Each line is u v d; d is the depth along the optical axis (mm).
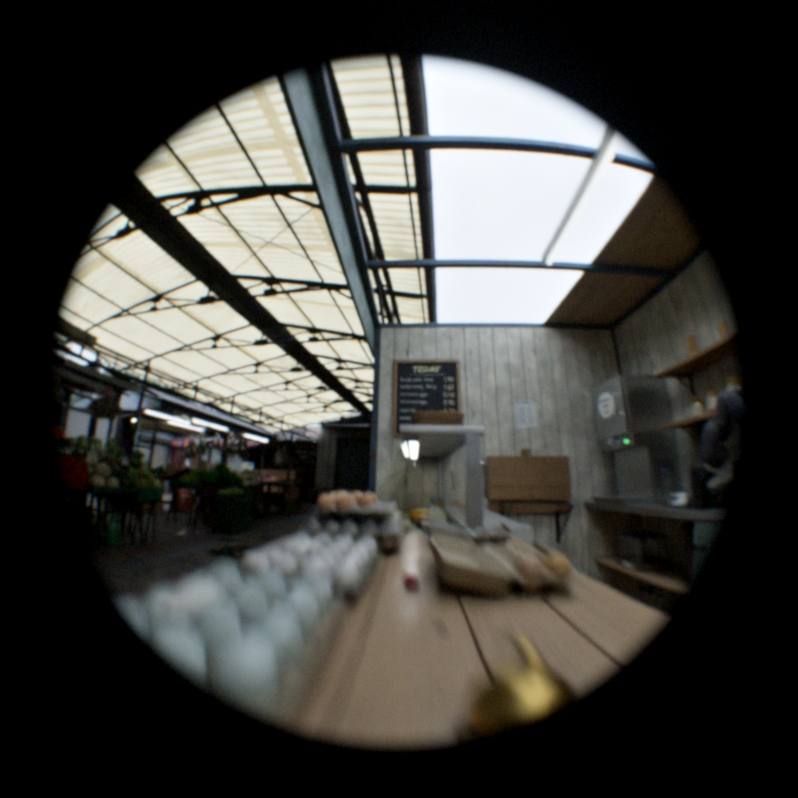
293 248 2861
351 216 1378
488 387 2292
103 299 3448
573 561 1958
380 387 2336
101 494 3012
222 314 4471
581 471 2102
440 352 2381
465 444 1077
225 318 4563
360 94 1361
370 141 1033
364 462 12017
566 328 2381
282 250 2947
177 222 2689
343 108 1370
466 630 338
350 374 6924
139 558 2950
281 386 7609
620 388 1787
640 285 1832
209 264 3442
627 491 1844
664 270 1640
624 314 2176
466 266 1721
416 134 1454
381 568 599
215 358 5648
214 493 5480
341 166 1122
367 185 1925
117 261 2988
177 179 2144
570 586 469
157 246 3012
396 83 1280
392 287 2971
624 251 1552
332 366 6623
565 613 368
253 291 3949
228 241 2934
